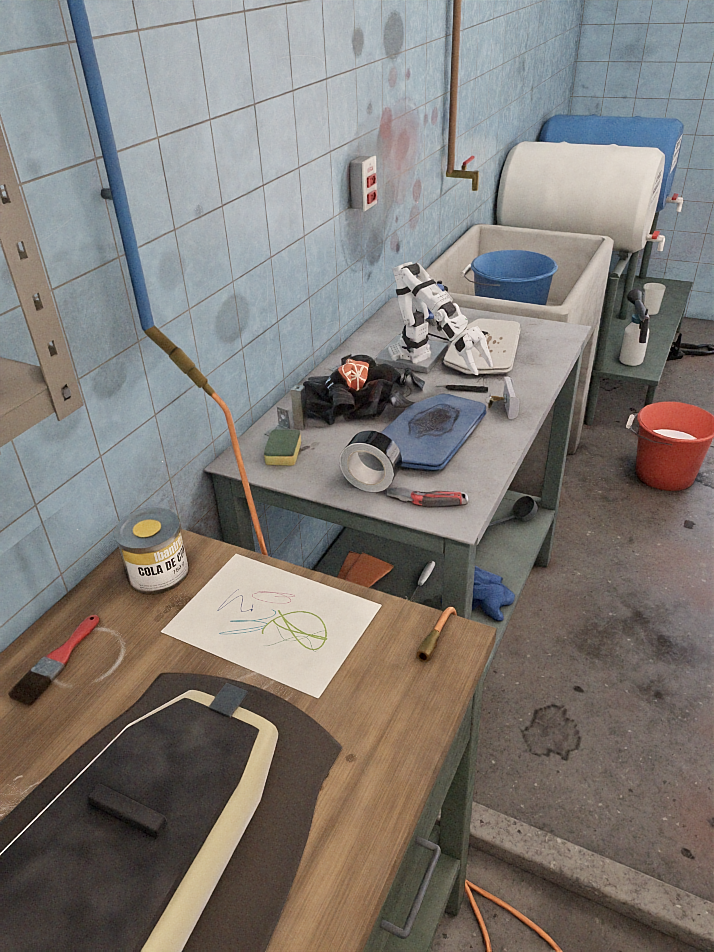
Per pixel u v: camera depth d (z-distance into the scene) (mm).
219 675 1142
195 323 1455
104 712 1097
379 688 1110
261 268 1618
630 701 2099
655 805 1854
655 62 3538
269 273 1651
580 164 2866
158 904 791
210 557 1362
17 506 1162
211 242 1442
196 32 1278
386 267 2217
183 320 1420
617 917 1653
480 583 2087
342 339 2061
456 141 2494
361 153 1910
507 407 1711
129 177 1214
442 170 2442
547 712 2080
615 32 3543
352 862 906
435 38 2155
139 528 1270
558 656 2236
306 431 1697
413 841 1042
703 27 3393
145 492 1436
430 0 2068
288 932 847
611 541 2641
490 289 2467
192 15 1261
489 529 2335
